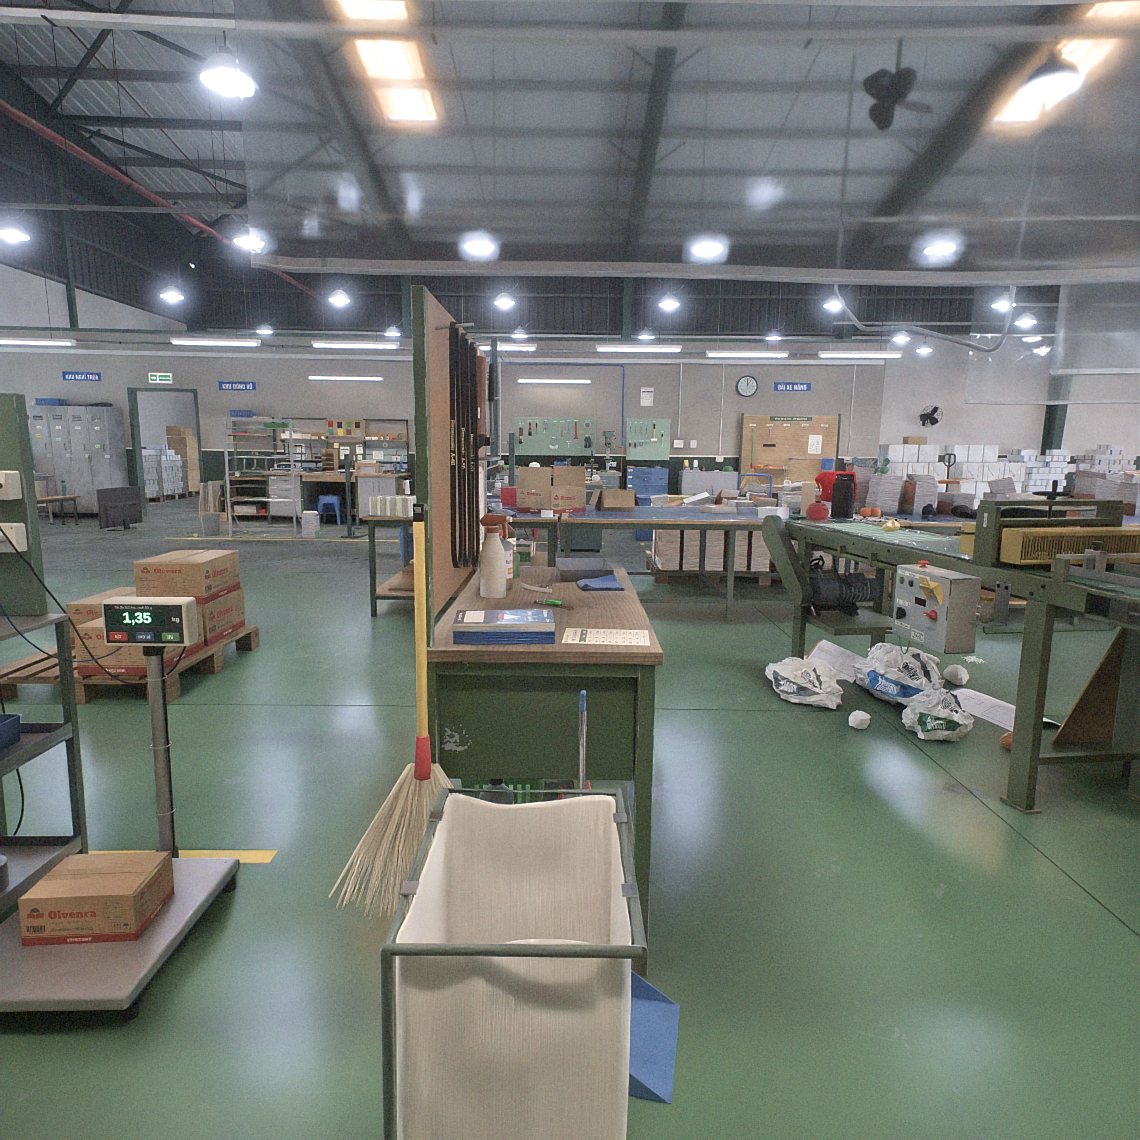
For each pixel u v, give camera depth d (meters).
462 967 0.978
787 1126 1.476
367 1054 1.631
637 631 1.924
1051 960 1.967
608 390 12.594
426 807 1.739
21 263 14.784
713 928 2.057
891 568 3.452
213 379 12.595
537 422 12.643
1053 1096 1.564
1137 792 2.883
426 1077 1.000
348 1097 1.527
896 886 2.271
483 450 2.768
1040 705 2.692
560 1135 1.021
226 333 12.450
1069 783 2.998
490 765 1.828
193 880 2.087
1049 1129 1.490
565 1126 1.020
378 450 12.721
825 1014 1.760
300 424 12.702
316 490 12.759
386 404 12.645
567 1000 1.002
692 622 5.624
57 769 3.021
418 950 0.962
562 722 1.811
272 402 12.648
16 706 3.728
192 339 10.947
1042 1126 1.496
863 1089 1.563
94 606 4.253
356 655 4.648
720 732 3.457
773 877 2.303
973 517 5.827
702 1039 1.679
